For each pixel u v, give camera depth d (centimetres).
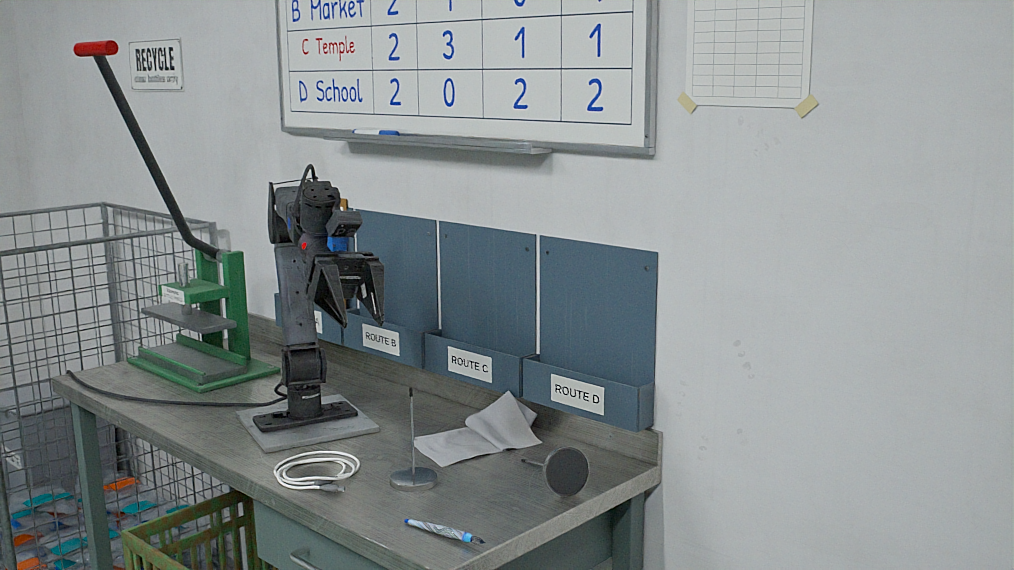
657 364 167.4
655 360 167.5
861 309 140.6
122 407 200.0
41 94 324.7
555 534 150.6
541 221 180.1
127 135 286.2
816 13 137.8
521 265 184.7
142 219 288.0
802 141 142.6
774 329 150.9
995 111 123.5
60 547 234.5
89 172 308.1
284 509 158.6
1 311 342.5
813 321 146.1
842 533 148.4
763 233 149.4
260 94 235.3
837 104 137.9
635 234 166.0
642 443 170.5
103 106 294.0
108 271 298.8
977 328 129.6
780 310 149.6
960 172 127.8
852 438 144.8
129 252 297.5
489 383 189.3
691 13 151.3
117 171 294.4
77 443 223.4
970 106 125.5
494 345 193.3
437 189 197.9
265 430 182.5
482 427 180.6
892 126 133.1
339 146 217.5
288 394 186.9
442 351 197.2
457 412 196.5
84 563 239.7
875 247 137.6
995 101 123.3
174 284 223.7
